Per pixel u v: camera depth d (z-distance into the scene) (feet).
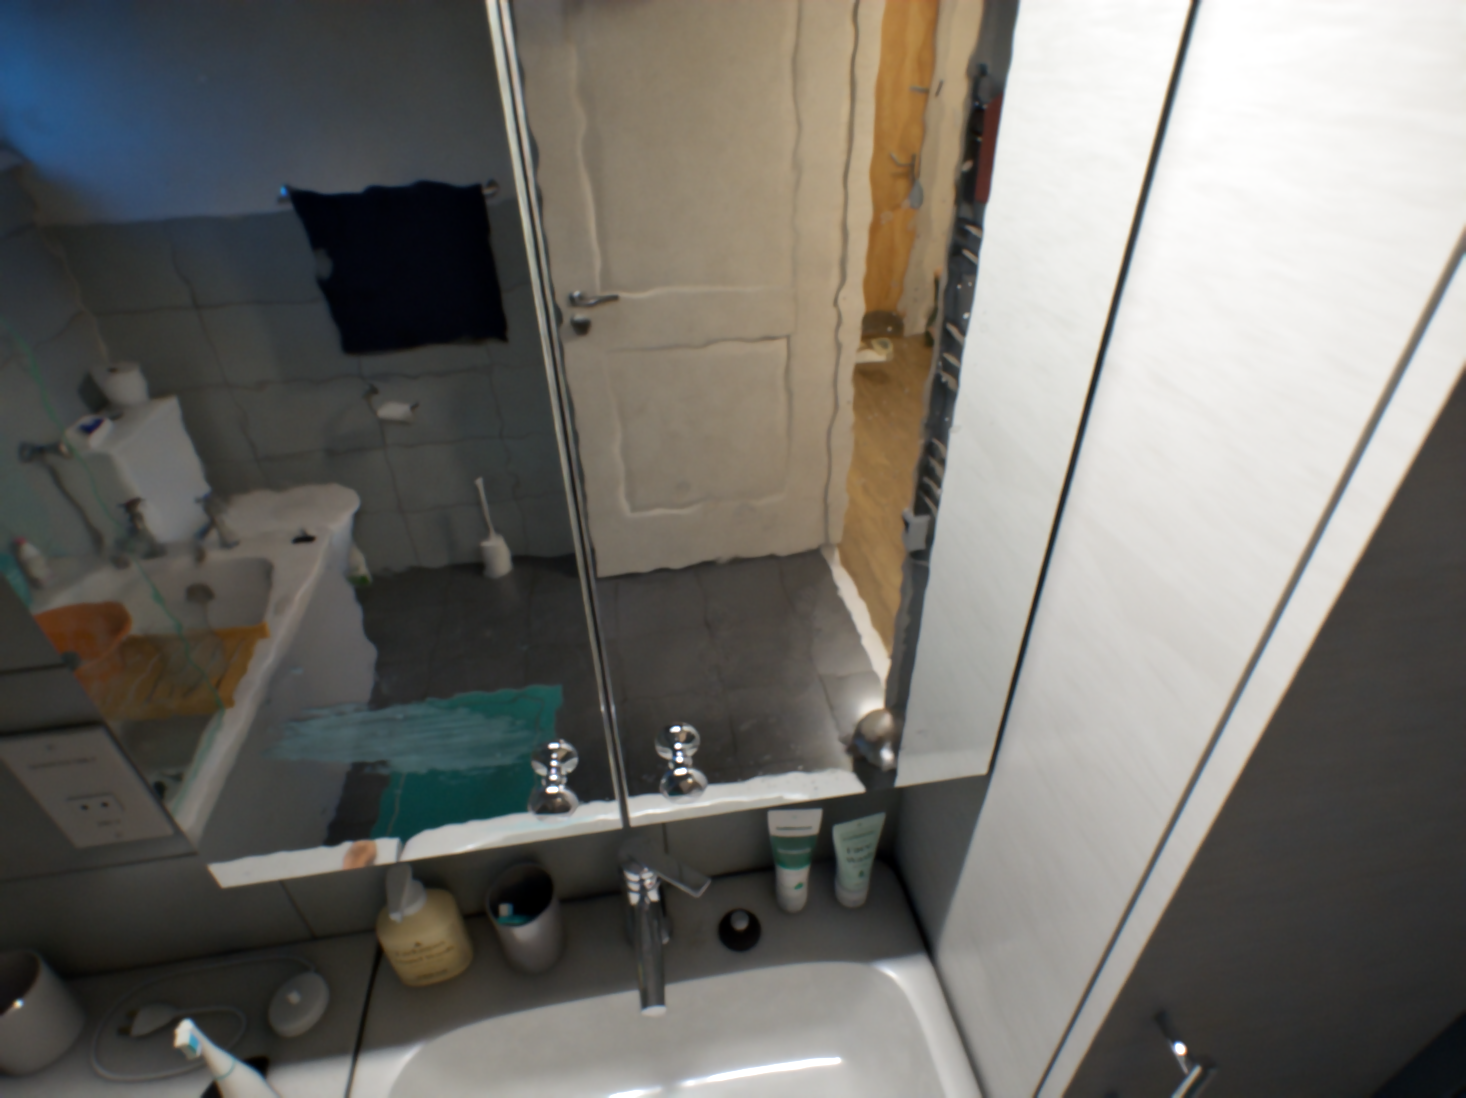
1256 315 1.074
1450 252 0.820
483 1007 2.618
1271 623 1.114
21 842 2.339
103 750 2.143
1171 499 1.282
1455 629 1.084
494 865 2.766
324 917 2.777
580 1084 2.794
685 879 2.420
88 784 2.203
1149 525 1.343
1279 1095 2.189
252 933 2.764
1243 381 1.108
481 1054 2.671
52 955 2.658
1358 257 0.920
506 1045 2.687
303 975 2.663
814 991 2.813
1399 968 1.782
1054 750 1.747
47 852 2.380
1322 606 1.026
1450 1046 2.339
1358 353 0.933
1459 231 0.809
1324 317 0.972
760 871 3.013
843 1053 2.849
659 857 2.506
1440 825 1.412
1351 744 1.210
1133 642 1.423
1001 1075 2.248
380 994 2.660
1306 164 0.973
